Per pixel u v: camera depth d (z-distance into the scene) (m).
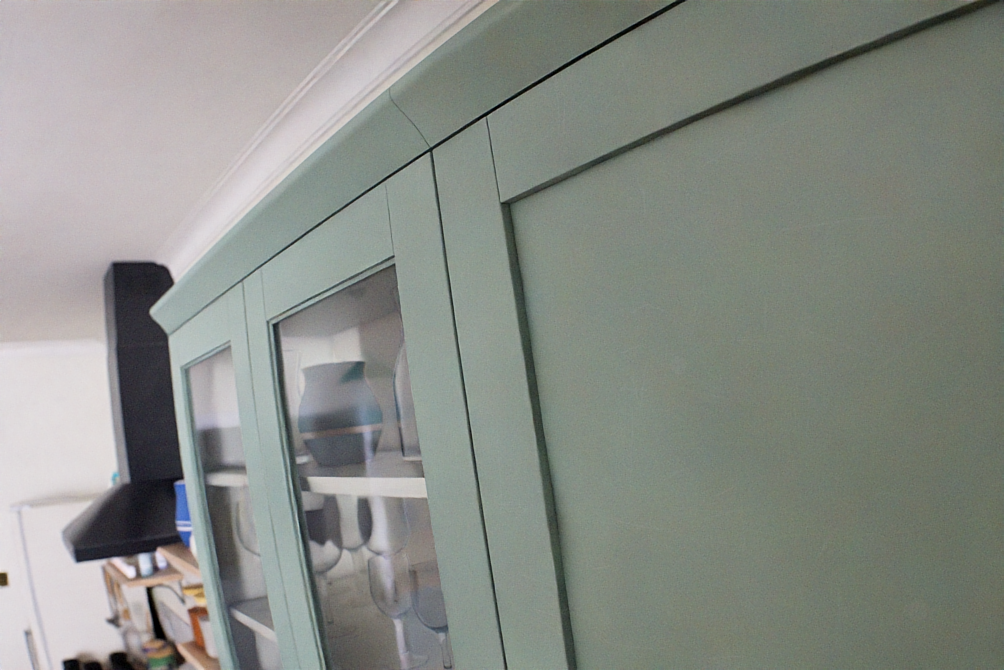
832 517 0.277
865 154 0.260
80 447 3.384
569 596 0.406
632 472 0.368
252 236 0.708
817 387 0.284
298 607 0.716
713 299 0.326
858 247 0.266
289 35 1.050
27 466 3.158
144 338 2.142
